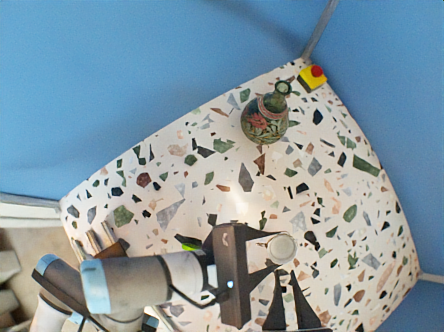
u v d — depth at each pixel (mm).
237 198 573
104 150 515
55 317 191
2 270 959
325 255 542
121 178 583
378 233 548
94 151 487
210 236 302
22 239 1274
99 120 400
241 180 581
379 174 583
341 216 561
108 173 585
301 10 394
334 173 584
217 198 573
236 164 589
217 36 373
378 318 488
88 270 179
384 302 500
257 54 511
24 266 1229
